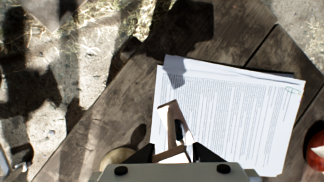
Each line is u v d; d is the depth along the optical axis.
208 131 0.445
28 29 1.065
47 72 1.106
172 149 0.160
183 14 0.421
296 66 0.494
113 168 0.103
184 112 0.430
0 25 1.038
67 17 1.093
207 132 0.445
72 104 1.150
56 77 1.118
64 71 1.124
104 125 0.408
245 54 0.461
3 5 1.032
